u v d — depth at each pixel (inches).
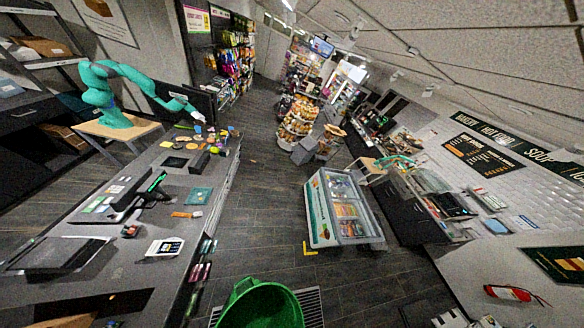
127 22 61.37
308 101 149.08
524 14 18.00
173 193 42.44
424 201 97.50
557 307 62.65
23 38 47.07
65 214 52.57
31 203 51.31
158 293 28.56
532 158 76.05
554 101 34.44
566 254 63.15
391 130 163.30
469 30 26.28
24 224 47.51
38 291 23.95
